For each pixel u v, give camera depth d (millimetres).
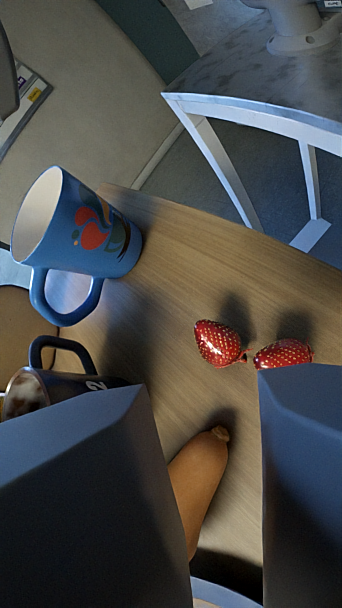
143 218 266
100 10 858
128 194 295
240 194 551
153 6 750
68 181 162
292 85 184
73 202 166
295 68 185
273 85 198
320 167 1091
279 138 1274
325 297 146
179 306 211
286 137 1246
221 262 198
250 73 222
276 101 191
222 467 138
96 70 1142
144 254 250
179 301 212
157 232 248
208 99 262
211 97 253
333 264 715
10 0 554
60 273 340
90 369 219
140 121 1562
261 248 180
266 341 163
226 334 152
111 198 315
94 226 188
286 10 139
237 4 546
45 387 137
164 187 1741
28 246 214
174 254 228
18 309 267
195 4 623
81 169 1524
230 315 183
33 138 1200
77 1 748
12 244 202
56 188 207
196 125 370
